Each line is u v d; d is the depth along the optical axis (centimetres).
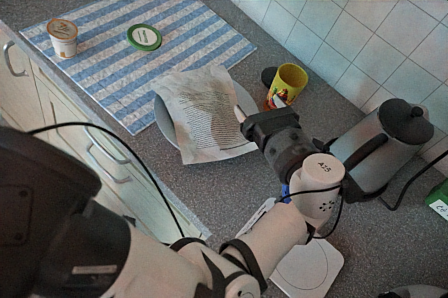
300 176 63.8
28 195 28.6
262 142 73.6
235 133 94.0
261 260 54.1
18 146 29.0
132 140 89.7
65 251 31.2
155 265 38.9
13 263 28.1
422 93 99.5
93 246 32.8
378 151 84.0
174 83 94.9
